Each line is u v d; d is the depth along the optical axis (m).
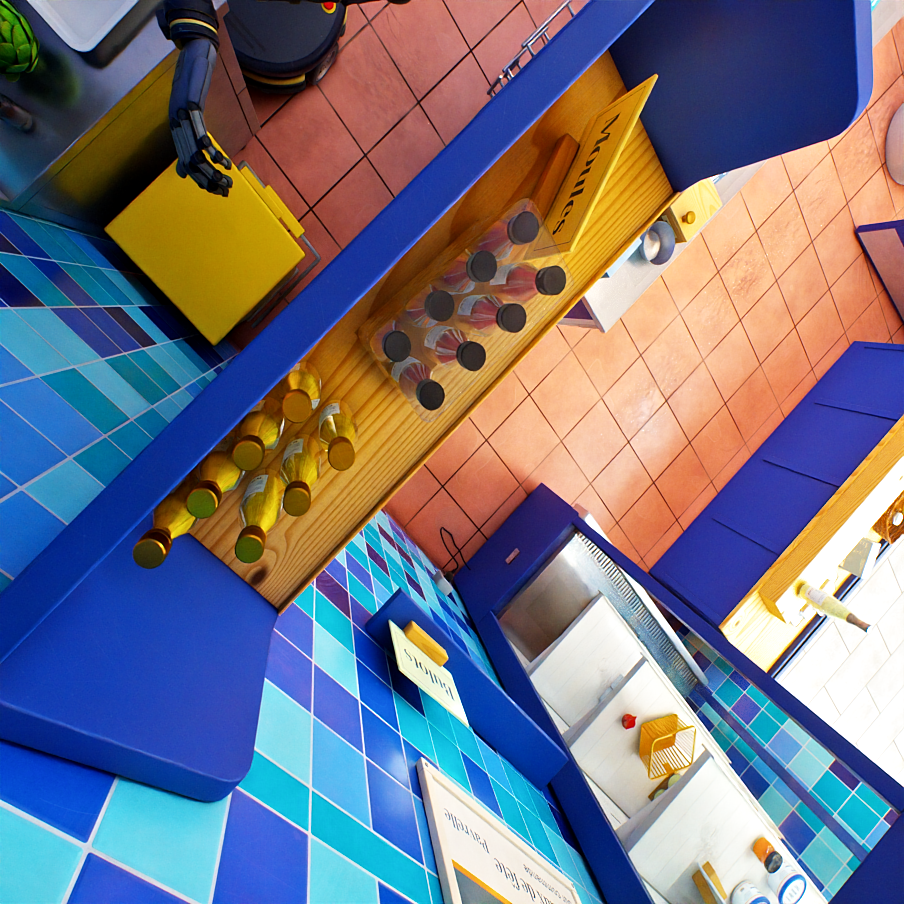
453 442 2.317
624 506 2.708
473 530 2.450
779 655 2.493
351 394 0.691
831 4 0.458
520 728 1.230
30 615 0.324
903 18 2.589
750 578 2.416
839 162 2.660
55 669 0.377
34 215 1.053
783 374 2.860
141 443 0.786
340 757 0.660
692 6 0.564
